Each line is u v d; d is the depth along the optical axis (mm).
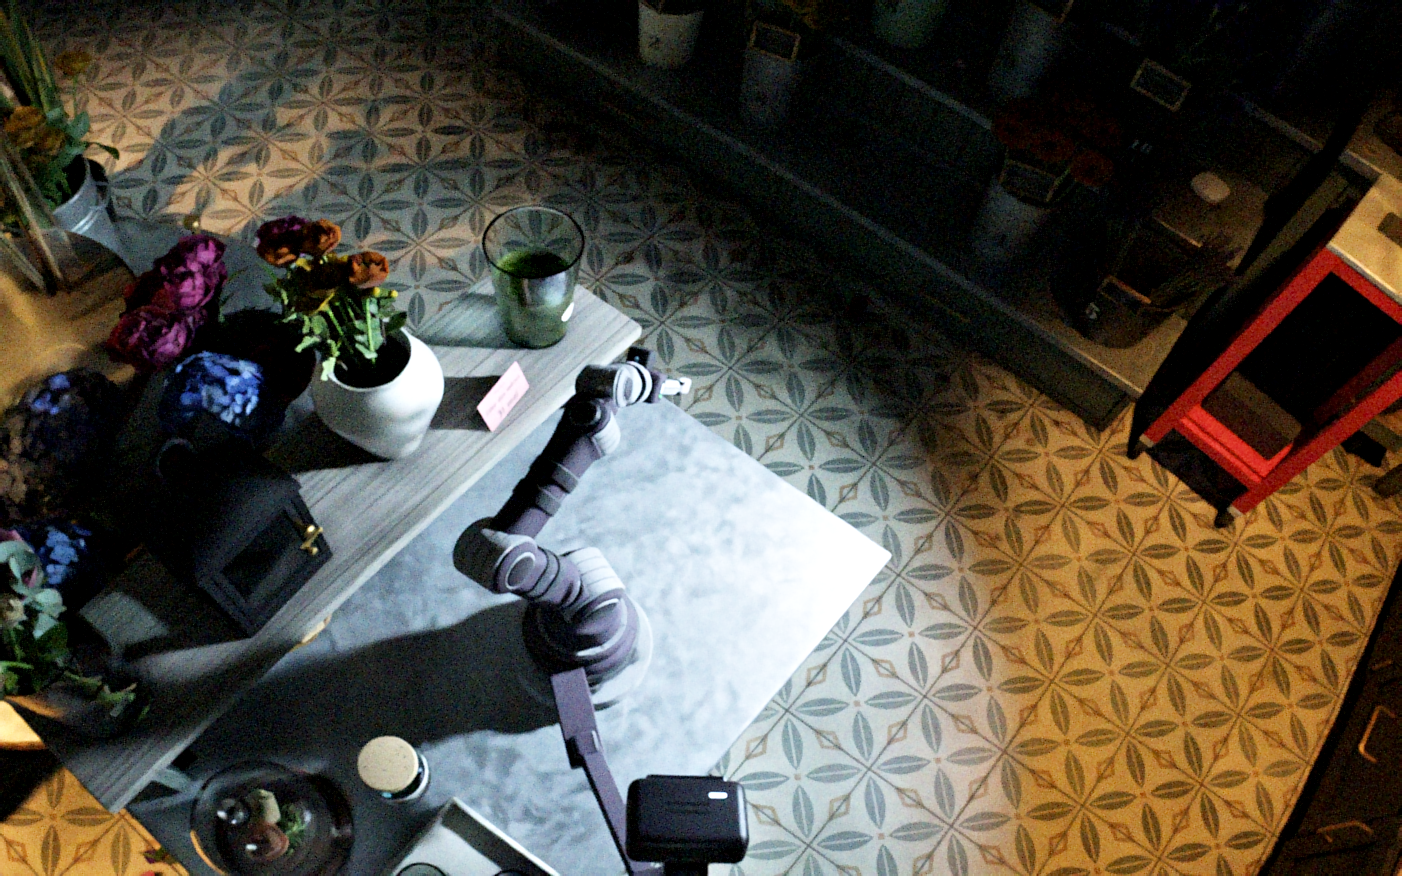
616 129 2763
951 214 2439
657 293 2495
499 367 1293
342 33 2871
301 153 2615
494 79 2823
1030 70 2196
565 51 2624
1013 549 2249
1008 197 2152
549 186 2635
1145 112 2070
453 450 1228
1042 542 2265
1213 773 2028
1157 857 1928
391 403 1070
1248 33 1887
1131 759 2029
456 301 1337
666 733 1243
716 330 2458
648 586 1337
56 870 1690
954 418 2406
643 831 749
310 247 951
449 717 1223
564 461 886
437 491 1199
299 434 1216
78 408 1281
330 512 1170
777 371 2418
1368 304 2286
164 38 2805
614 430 913
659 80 2569
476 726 1222
